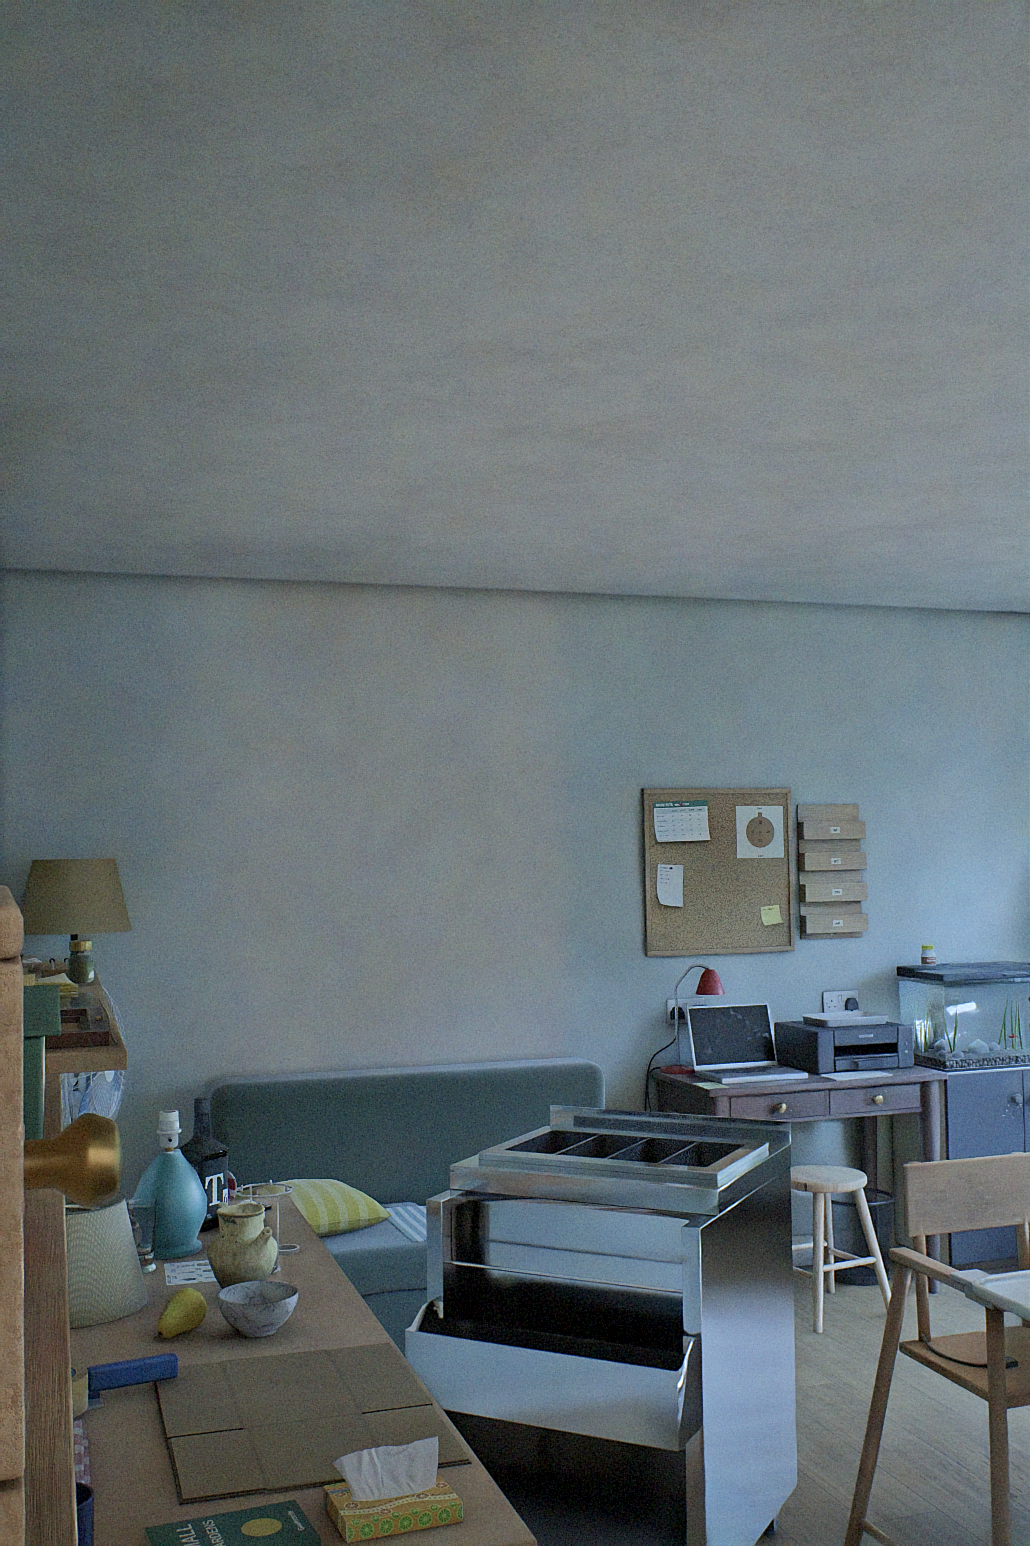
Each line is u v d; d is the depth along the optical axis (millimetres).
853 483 3711
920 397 3012
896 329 2617
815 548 4498
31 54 1676
